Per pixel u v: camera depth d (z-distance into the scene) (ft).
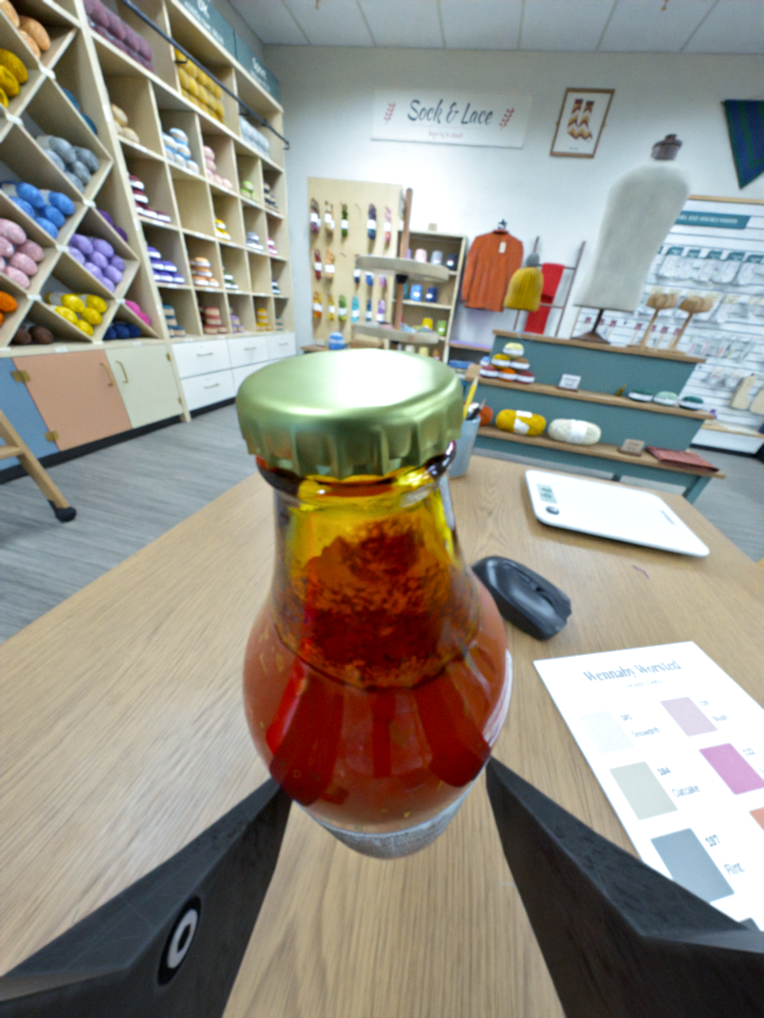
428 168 10.067
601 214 9.717
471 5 7.466
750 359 10.607
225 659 0.778
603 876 0.179
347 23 8.404
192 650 0.787
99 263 5.993
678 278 10.006
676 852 0.573
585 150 9.122
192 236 7.917
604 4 7.048
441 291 11.607
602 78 8.447
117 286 6.413
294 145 10.520
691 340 10.641
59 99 5.055
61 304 5.731
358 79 9.447
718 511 7.490
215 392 9.097
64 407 5.766
